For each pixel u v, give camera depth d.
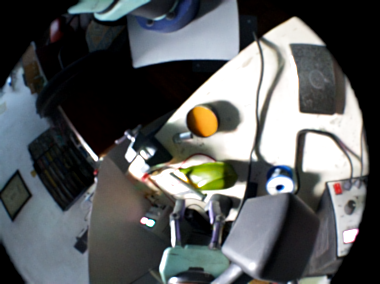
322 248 0.075
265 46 0.078
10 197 0.505
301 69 0.064
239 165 0.227
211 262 0.074
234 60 0.114
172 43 0.219
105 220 0.513
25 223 0.585
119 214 0.563
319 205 0.134
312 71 0.054
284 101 0.112
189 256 0.081
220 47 0.182
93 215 0.486
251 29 0.330
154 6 0.096
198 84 0.801
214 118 0.182
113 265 0.446
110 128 0.680
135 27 0.205
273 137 0.154
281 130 0.139
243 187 0.257
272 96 0.119
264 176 0.207
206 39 0.181
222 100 0.165
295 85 0.084
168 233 0.509
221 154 0.235
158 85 0.968
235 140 0.199
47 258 0.619
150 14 0.120
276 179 0.163
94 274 0.370
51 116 0.562
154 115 0.911
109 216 0.531
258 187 0.232
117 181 0.609
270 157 0.177
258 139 0.172
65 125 0.699
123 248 0.511
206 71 0.688
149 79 0.961
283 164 0.168
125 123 0.750
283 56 0.073
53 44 0.385
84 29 0.658
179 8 0.114
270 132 0.153
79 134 0.553
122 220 0.562
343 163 0.078
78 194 1.040
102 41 0.400
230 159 0.230
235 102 0.156
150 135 0.315
